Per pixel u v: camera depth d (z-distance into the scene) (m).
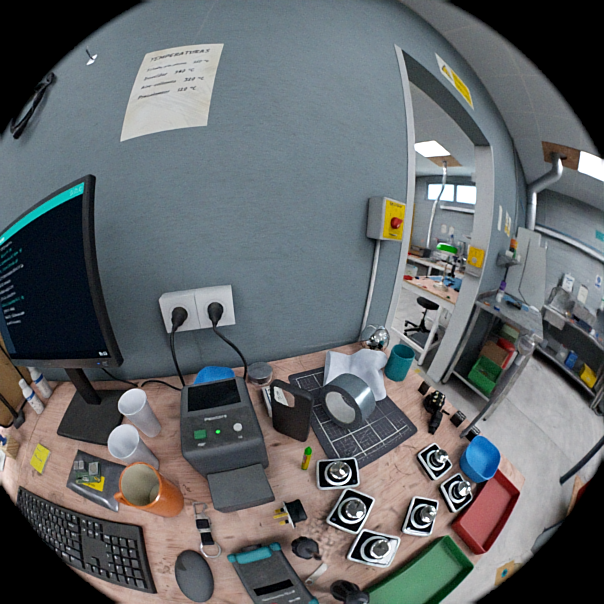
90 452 0.177
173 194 0.308
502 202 0.846
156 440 0.279
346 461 0.272
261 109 0.280
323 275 0.522
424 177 3.563
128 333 0.381
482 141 0.575
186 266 0.385
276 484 0.247
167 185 0.294
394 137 0.401
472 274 1.034
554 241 1.031
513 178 0.859
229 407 0.264
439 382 1.478
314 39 0.172
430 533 0.109
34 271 0.108
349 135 0.369
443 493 0.172
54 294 0.143
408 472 0.245
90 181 0.126
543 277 0.912
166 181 0.289
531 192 0.857
